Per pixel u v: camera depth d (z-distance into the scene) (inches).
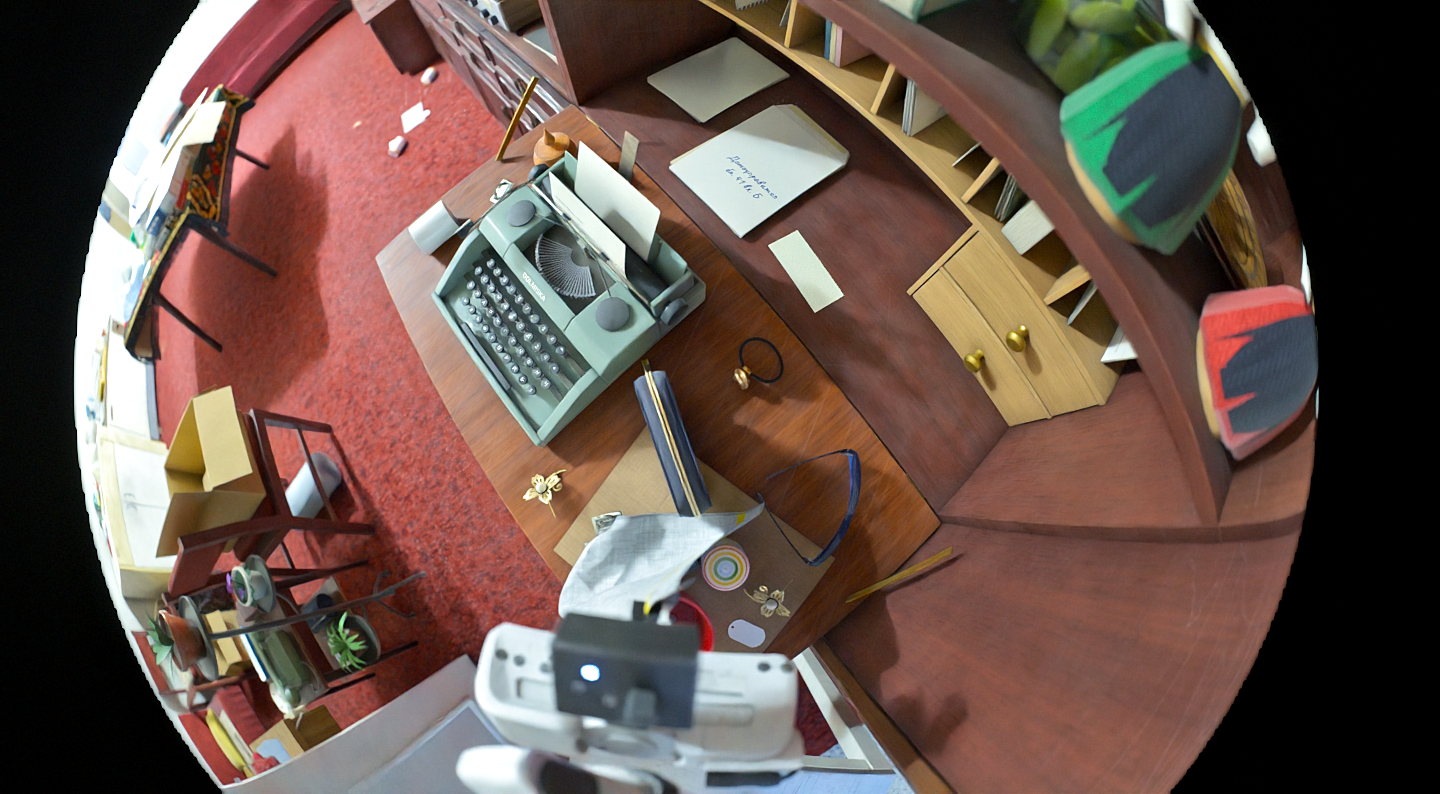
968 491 21.34
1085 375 15.38
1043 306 15.86
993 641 11.28
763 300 24.75
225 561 48.16
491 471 23.03
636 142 17.60
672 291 20.74
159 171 28.14
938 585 17.38
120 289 42.56
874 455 23.05
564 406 21.54
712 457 23.14
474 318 23.25
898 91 16.74
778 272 25.06
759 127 26.76
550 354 23.60
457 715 37.31
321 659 30.79
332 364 55.47
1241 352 4.18
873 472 22.88
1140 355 6.45
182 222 30.12
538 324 23.19
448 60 62.20
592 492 22.82
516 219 22.51
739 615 21.37
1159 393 6.26
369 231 59.89
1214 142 2.82
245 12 48.24
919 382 23.79
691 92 27.48
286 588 32.65
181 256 63.18
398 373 55.04
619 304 21.45
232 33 49.13
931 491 22.60
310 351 55.98
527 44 29.04
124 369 40.16
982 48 7.37
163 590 33.70
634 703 6.34
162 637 8.60
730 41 28.72
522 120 42.77
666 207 25.94
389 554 50.11
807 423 23.43
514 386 23.28
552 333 23.36
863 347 24.19
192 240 63.85
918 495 22.58
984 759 7.13
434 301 23.82
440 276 25.34
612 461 23.13
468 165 61.62
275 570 38.26
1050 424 18.74
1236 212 6.11
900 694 12.61
